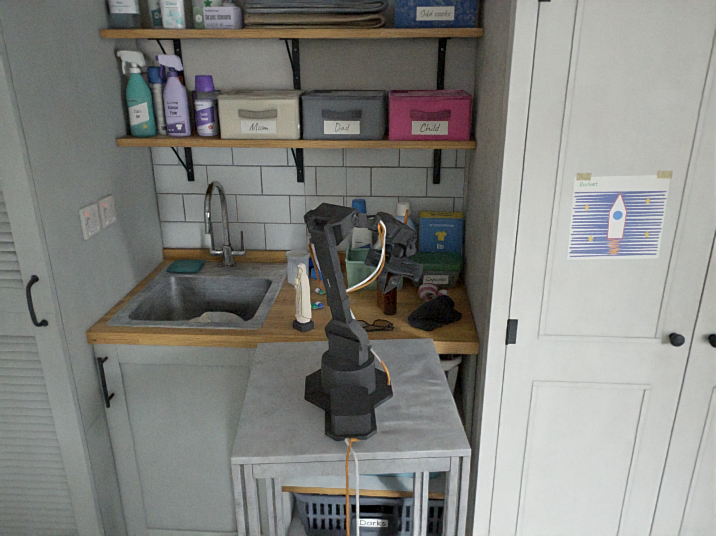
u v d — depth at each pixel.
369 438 1.230
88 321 1.746
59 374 1.649
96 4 1.759
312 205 2.185
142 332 1.726
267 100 1.821
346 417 1.214
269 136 1.860
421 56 1.985
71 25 1.629
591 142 1.326
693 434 1.576
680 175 1.339
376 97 1.792
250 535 1.246
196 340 1.716
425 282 2.009
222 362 1.763
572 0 1.227
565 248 1.417
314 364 1.512
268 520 1.968
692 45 1.243
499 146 1.404
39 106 1.491
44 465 1.771
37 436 1.734
